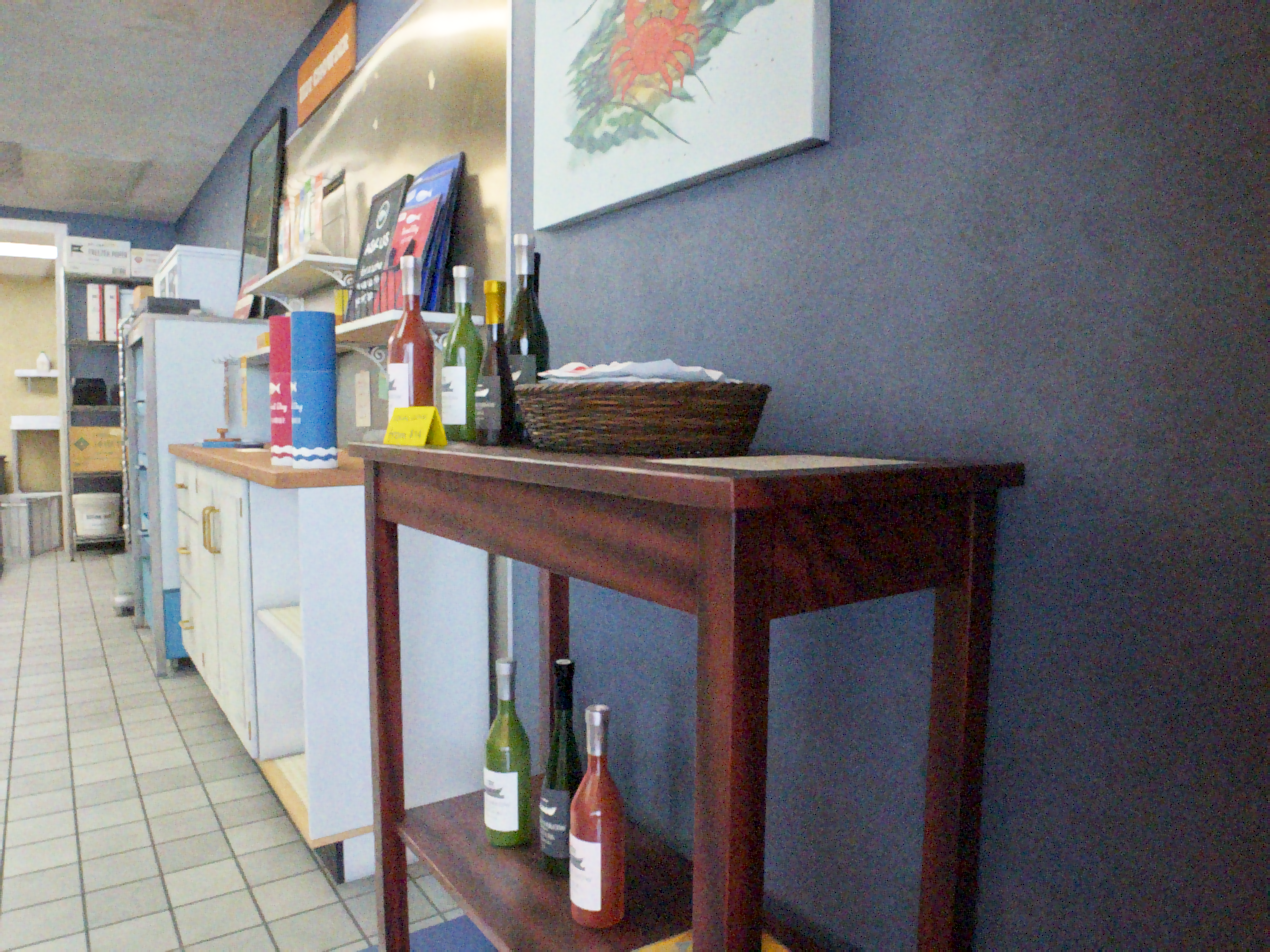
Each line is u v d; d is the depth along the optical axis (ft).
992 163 2.999
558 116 5.205
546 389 3.429
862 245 3.496
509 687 4.432
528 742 4.474
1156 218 2.552
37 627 12.668
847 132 3.532
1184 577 2.528
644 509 2.559
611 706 5.174
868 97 3.434
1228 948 2.429
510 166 5.969
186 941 5.131
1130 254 2.623
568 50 5.085
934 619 2.979
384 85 8.036
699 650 2.329
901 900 3.439
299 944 5.154
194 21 9.802
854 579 2.535
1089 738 2.785
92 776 7.481
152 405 10.226
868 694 3.556
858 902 3.627
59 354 19.229
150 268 19.011
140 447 12.712
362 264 8.065
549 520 3.031
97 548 19.963
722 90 3.979
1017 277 2.943
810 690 3.827
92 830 6.489
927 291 3.250
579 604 5.434
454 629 6.269
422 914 5.523
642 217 4.734
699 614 2.323
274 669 7.064
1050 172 2.825
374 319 6.269
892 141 3.349
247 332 10.850
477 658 6.393
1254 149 2.318
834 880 3.738
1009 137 2.940
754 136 3.818
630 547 2.626
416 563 6.066
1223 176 2.390
